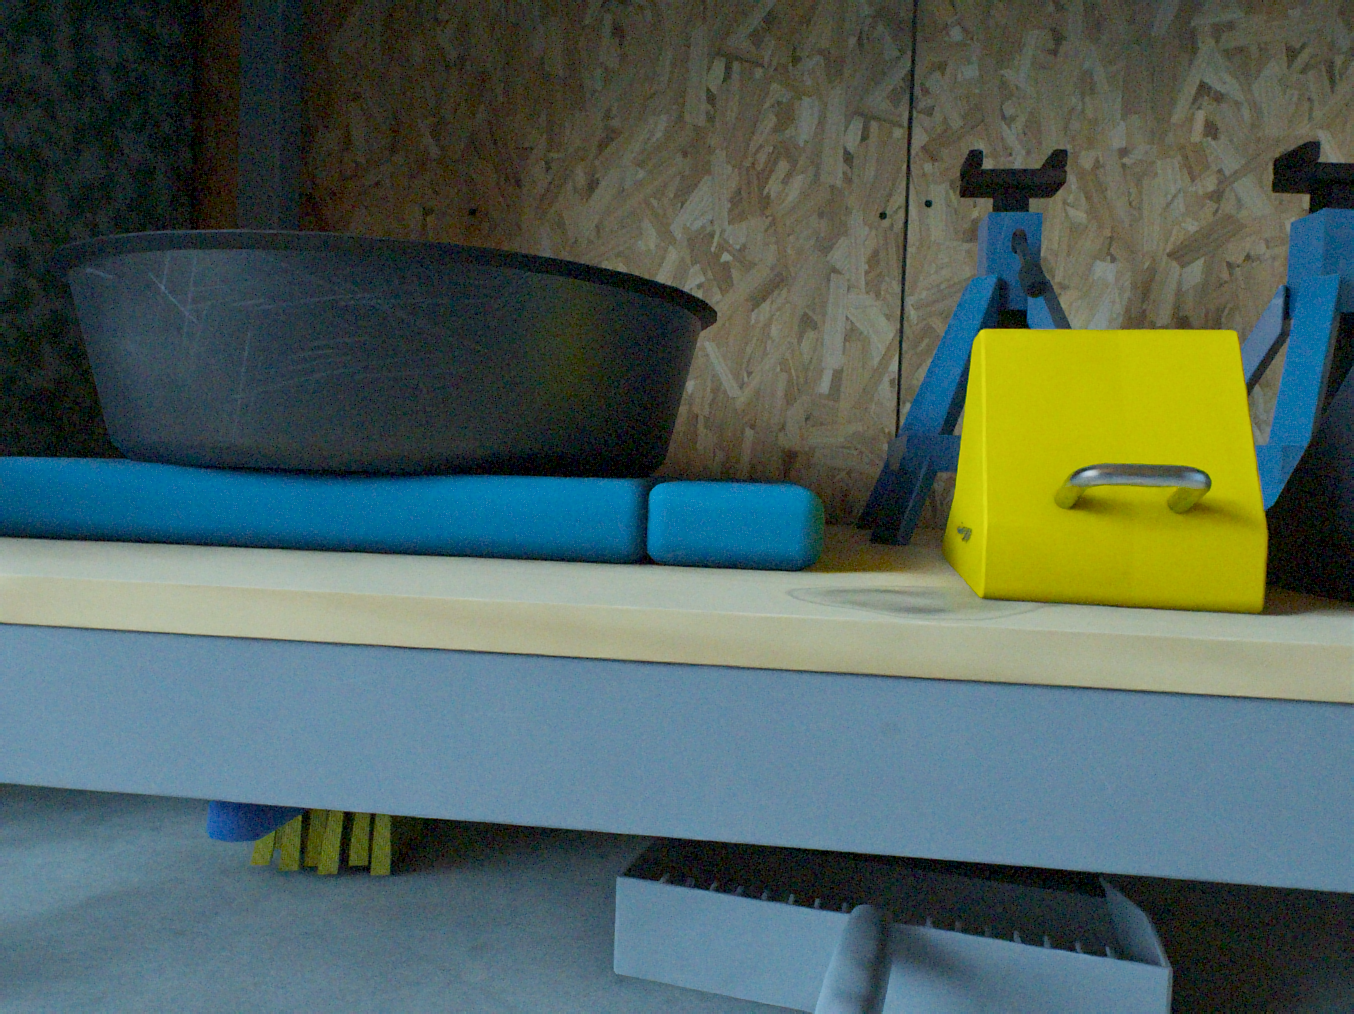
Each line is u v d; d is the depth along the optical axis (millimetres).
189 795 341
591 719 322
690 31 893
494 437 457
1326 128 830
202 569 378
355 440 437
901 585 406
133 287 438
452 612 325
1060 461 370
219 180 954
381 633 328
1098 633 300
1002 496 368
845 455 889
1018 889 565
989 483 371
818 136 882
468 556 461
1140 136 849
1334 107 829
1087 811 304
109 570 365
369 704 332
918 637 307
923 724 309
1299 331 648
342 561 424
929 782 310
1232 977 481
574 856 601
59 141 770
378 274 419
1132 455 367
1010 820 307
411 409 438
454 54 921
